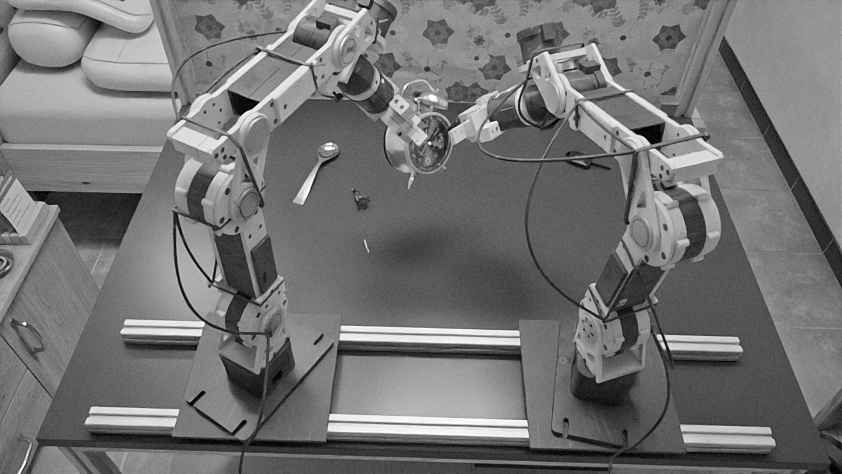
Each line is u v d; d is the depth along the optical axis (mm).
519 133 1505
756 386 1075
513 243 1280
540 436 975
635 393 1013
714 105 2860
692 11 1394
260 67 785
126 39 1889
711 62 1438
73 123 1877
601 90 842
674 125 748
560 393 1012
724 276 1229
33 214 1720
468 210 1339
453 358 1106
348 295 1192
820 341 2051
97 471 1115
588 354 960
